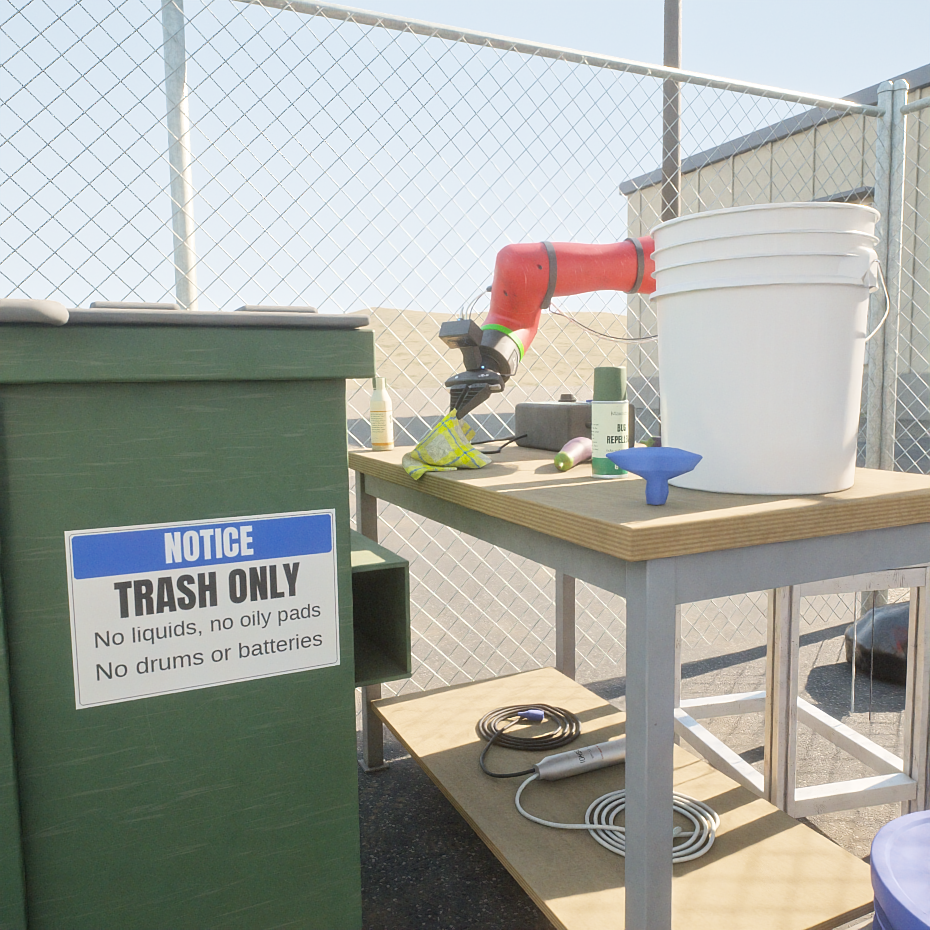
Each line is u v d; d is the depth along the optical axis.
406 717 1.751
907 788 1.500
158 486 0.889
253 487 0.933
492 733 1.666
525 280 1.456
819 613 3.026
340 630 0.993
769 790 1.456
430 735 1.661
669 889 0.902
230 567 0.929
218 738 0.940
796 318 0.991
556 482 1.188
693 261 1.035
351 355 0.940
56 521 0.848
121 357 0.834
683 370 1.076
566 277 1.469
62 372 0.812
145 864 0.916
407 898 1.399
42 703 0.857
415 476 1.352
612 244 1.508
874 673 2.349
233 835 0.957
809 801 1.452
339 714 1.002
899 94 2.712
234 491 0.924
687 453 0.936
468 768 1.517
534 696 1.856
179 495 0.899
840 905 1.110
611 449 1.213
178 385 0.889
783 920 1.081
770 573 0.935
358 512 1.816
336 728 1.002
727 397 1.030
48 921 0.877
